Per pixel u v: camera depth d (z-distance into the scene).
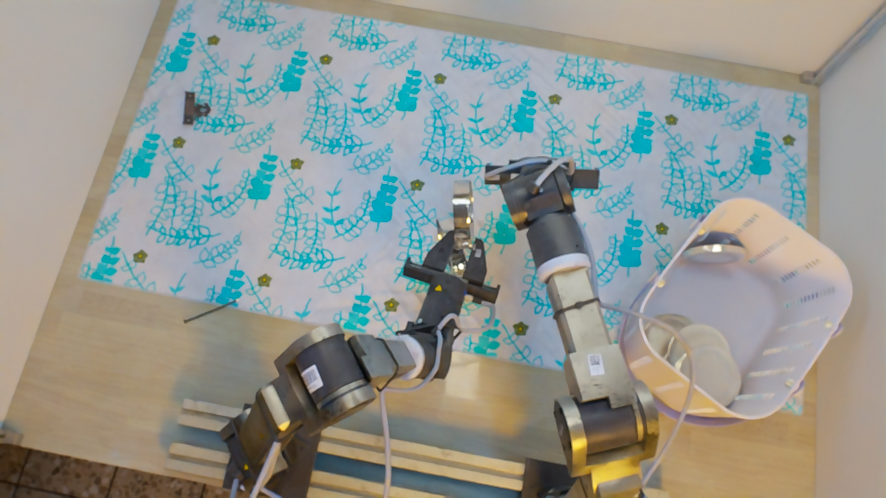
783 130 1.287
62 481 1.841
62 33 1.062
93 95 1.176
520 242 1.205
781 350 1.156
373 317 1.157
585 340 0.688
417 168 1.245
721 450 1.104
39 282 1.120
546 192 0.742
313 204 1.218
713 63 1.330
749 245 1.117
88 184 1.210
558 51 1.329
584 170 0.882
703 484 1.087
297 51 1.315
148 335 1.140
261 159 1.243
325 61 1.310
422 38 1.331
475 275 1.027
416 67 1.310
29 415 1.095
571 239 0.721
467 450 1.095
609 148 1.266
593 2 1.242
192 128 1.259
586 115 1.286
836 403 1.072
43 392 1.107
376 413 1.109
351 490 1.040
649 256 1.203
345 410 0.682
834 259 0.997
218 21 1.332
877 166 1.077
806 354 0.972
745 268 1.174
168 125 1.260
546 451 1.097
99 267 1.173
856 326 1.056
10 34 0.950
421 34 1.333
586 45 1.335
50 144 1.083
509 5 1.293
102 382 1.114
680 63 1.328
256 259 1.184
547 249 0.720
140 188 1.220
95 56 1.161
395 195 1.227
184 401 1.069
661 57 1.331
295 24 1.334
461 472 1.046
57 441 1.084
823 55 1.261
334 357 0.702
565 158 0.757
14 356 1.089
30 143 1.035
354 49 1.319
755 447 1.106
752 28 1.228
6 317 1.052
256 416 0.763
